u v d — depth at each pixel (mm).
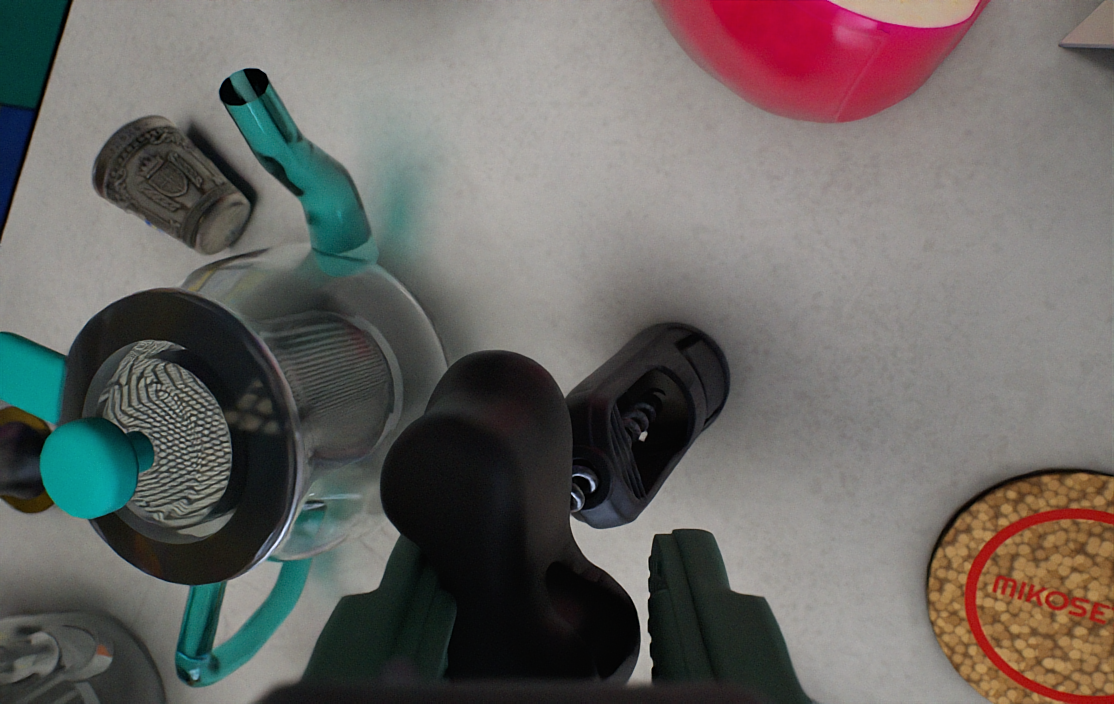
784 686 90
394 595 111
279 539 216
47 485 195
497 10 286
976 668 257
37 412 234
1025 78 234
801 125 257
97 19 349
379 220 314
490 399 125
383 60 304
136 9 341
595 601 133
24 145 1574
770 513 277
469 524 113
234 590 366
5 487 370
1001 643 253
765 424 274
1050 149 234
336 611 108
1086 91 229
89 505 191
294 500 212
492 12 287
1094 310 236
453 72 295
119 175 304
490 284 302
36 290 384
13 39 1371
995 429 249
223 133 334
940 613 258
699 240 273
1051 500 243
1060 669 248
